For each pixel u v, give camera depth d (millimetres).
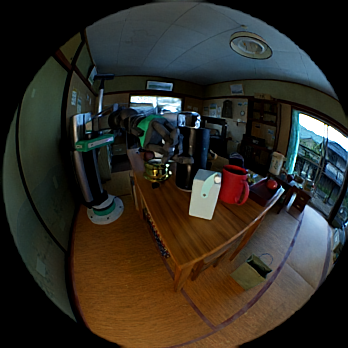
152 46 1009
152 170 439
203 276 648
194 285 580
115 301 360
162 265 728
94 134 775
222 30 447
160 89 2847
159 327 236
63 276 283
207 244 217
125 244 852
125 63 1480
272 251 737
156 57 1452
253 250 808
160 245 799
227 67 1622
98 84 1930
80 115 705
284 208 1309
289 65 477
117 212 1131
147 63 1692
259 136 2217
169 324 271
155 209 308
